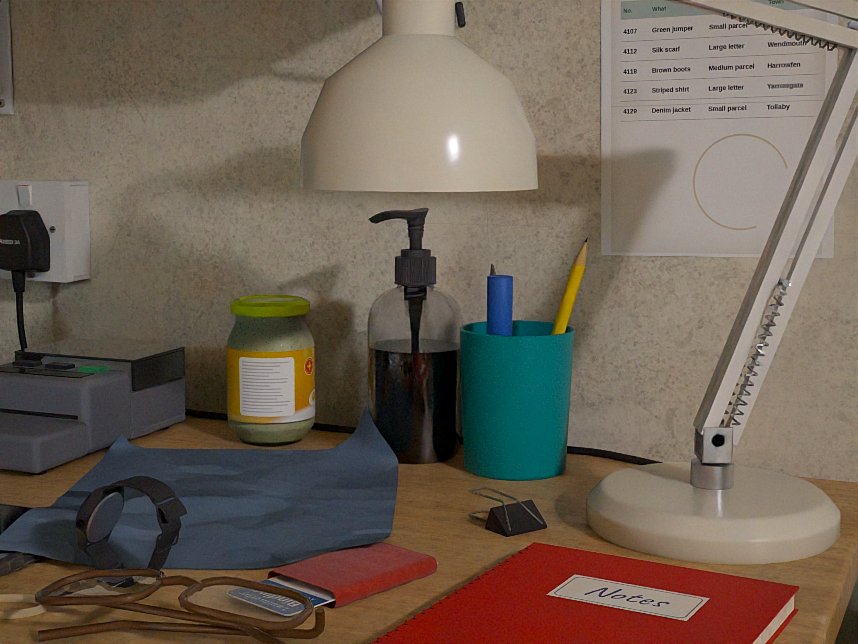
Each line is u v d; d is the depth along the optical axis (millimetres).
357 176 713
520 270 1009
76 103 1152
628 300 979
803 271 775
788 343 936
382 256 1054
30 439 896
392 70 718
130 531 771
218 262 1115
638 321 978
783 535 731
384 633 625
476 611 618
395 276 953
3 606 657
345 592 658
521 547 758
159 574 617
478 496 865
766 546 727
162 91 1116
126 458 959
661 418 980
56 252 1138
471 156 710
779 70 915
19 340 1148
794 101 913
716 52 930
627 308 980
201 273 1123
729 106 931
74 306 1180
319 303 1082
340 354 1080
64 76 1154
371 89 716
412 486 889
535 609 621
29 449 896
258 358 980
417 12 740
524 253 1006
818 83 906
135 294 1153
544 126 987
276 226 1089
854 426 926
